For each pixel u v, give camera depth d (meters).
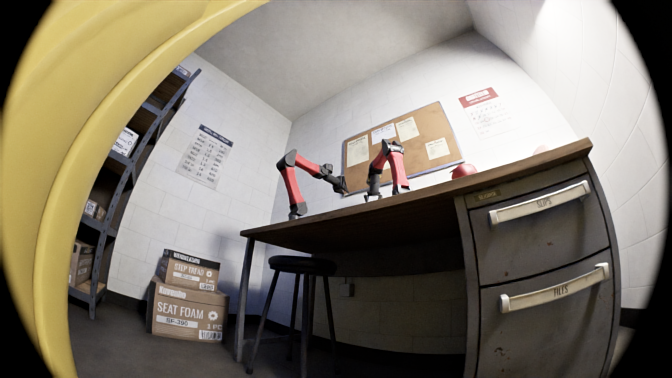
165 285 0.785
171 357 0.475
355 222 0.657
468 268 0.349
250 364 0.608
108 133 0.060
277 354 0.892
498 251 0.318
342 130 1.909
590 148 0.186
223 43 1.615
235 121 2.008
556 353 0.111
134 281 0.866
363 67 1.947
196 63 1.666
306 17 1.437
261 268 1.810
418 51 1.667
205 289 1.002
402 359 0.748
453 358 0.600
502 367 0.185
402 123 1.422
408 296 0.918
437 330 0.732
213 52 1.696
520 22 0.539
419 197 0.472
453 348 0.632
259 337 0.689
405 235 0.803
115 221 0.862
